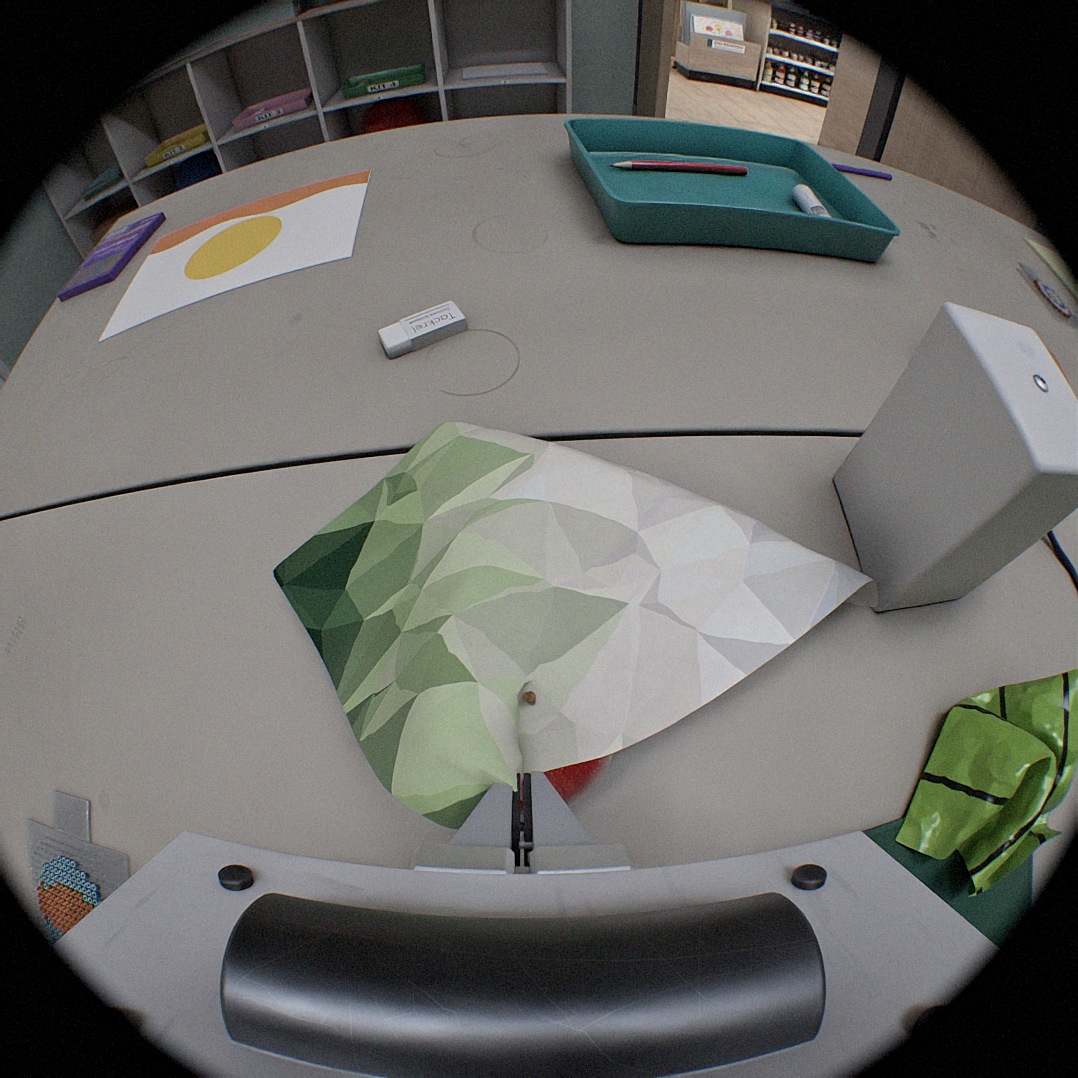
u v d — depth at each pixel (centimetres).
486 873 8.7
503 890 7.4
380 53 134.7
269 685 25.8
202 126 140.3
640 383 33.3
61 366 40.0
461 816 14.8
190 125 141.2
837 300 37.9
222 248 45.0
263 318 38.4
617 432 31.9
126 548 29.6
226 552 29.2
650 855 21.9
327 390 34.1
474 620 18.6
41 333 44.4
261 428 33.1
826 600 21.5
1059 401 14.2
